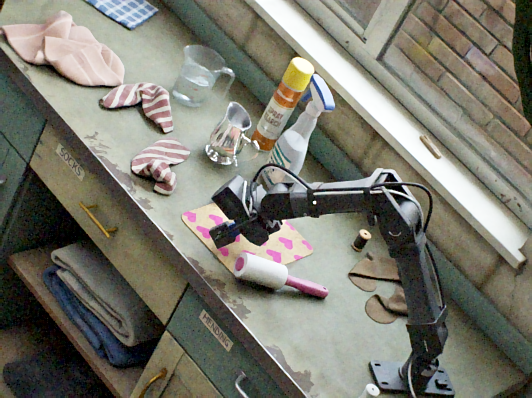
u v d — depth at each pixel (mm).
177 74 3430
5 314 3649
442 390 2945
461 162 3278
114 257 3115
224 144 3184
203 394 3005
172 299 3015
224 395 2963
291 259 3073
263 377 2877
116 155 3090
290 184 2861
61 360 3640
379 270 3168
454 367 3036
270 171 3228
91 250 3399
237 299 2902
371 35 3381
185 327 3004
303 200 2806
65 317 3381
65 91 3186
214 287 2900
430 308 2825
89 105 3185
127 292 3330
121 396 3268
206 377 2993
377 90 3358
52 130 3177
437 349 2852
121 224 3080
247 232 2883
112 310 3298
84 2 3495
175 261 2950
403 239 2748
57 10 3418
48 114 3137
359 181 2785
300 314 2951
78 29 3323
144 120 3231
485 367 3082
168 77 3404
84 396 3574
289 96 3245
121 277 3379
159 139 3201
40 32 3275
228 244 2942
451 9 5023
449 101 5103
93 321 3326
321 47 3399
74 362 3666
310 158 3402
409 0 3293
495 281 3158
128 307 3290
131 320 3269
